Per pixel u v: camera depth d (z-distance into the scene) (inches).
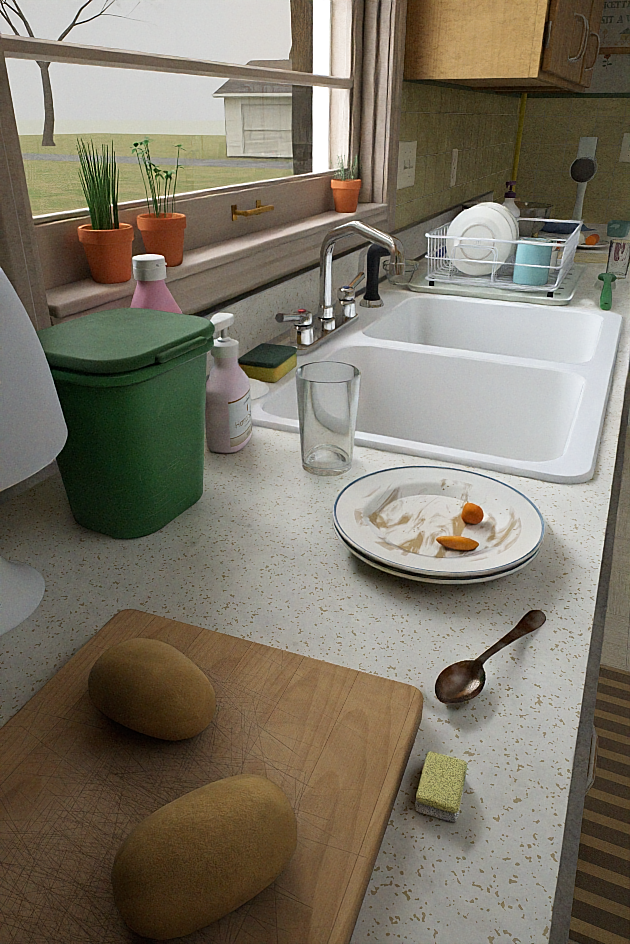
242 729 17.48
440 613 22.97
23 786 15.97
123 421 24.09
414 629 22.24
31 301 29.30
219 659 19.73
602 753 61.62
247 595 23.78
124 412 23.93
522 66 61.96
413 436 50.41
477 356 46.74
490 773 17.38
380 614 22.91
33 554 25.92
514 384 46.02
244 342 46.39
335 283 58.86
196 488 28.97
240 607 23.19
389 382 49.63
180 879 12.30
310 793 15.84
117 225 34.43
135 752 16.84
